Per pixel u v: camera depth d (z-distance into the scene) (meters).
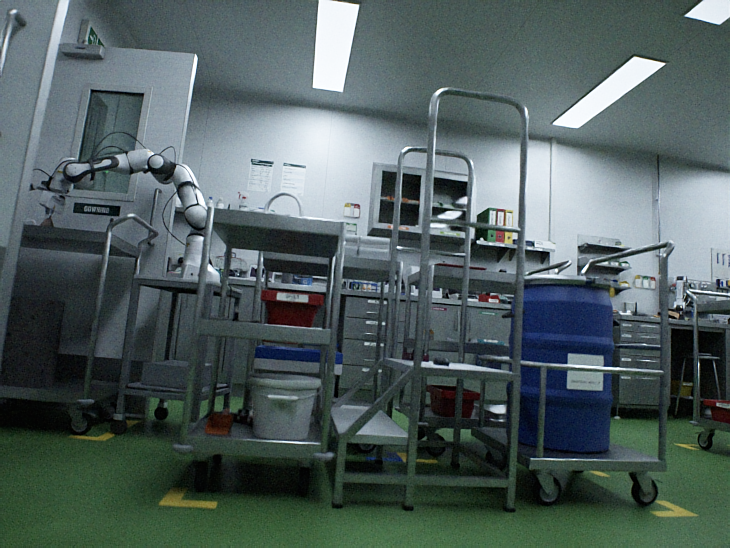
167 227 2.554
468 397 2.247
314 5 3.132
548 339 1.705
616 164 4.899
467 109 4.387
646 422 3.796
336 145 4.490
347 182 4.462
